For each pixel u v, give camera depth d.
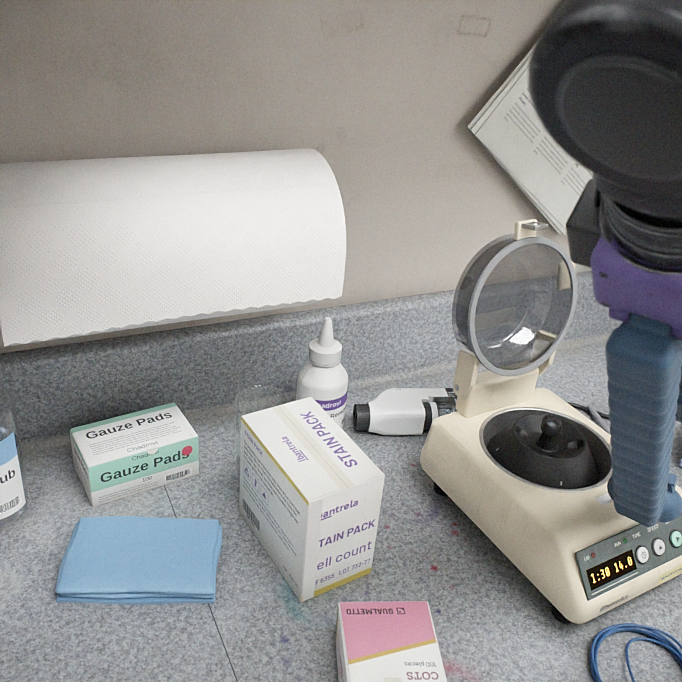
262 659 0.565
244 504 0.681
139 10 0.621
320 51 0.703
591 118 0.254
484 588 0.642
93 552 0.623
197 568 0.616
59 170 0.565
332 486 0.574
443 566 0.660
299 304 0.673
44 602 0.593
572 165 0.875
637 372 0.381
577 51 0.237
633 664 0.587
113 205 0.556
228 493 0.718
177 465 0.718
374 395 0.883
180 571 0.611
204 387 0.809
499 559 0.672
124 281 0.564
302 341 0.834
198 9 0.640
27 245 0.529
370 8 0.702
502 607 0.626
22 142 0.633
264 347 0.816
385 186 0.806
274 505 0.618
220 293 0.603
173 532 0.648
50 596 0.599
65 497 0.696
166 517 0.684
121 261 0.558
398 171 0.803
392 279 0.873
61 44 0.609
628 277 0.341
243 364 0.816
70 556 0.618
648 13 0.214
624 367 0.384
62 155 0.652
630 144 0.254
